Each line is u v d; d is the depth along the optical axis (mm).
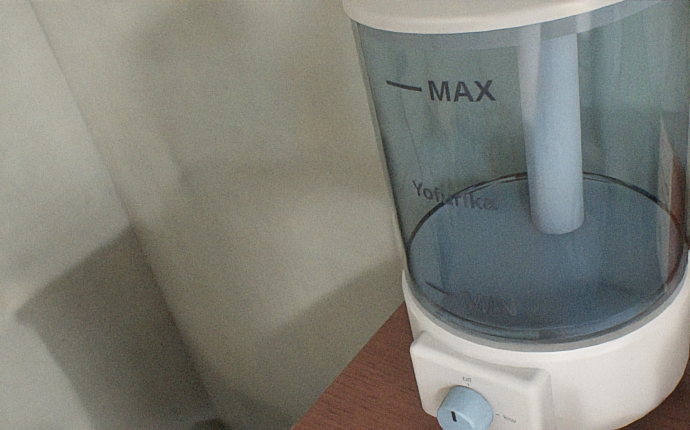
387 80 333
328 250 882
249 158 875
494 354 389
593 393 389
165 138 966
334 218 839
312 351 1046
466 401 394
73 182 1083
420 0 309
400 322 541
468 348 397
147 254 1202
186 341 1308
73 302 1122
